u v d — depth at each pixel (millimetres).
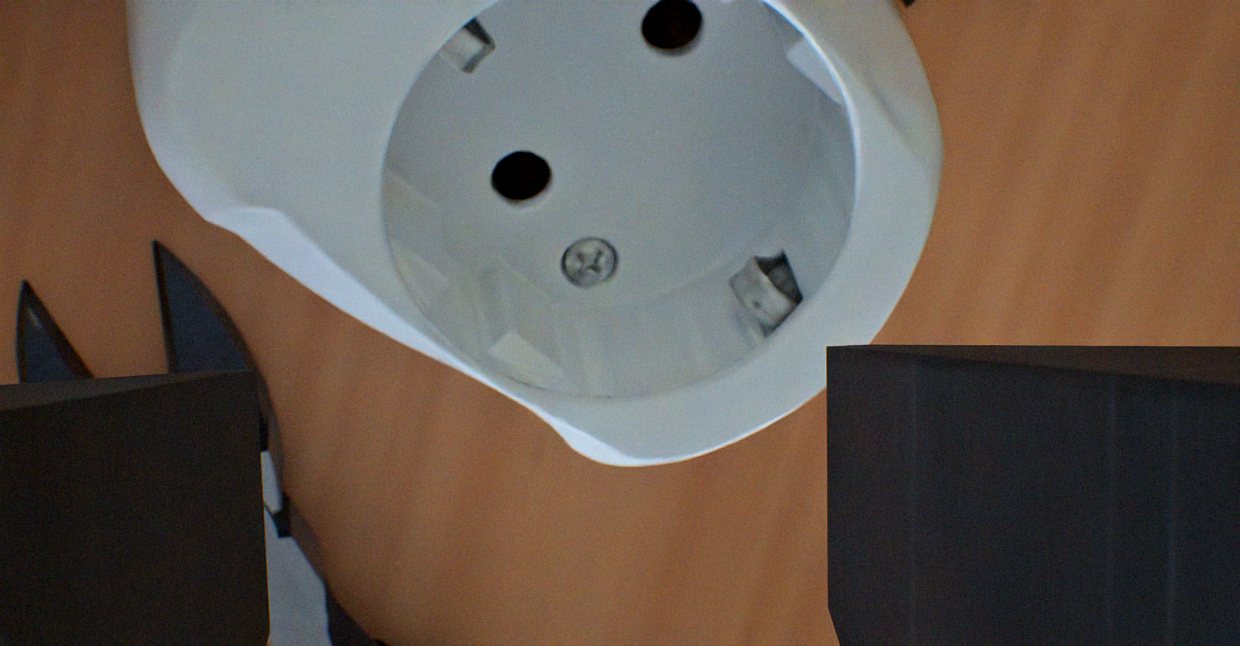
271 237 258
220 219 256
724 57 271
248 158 251
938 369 98
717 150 275
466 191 274
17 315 320
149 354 324
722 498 341
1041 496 87
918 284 332
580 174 275
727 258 280
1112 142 327
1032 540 88
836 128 267
